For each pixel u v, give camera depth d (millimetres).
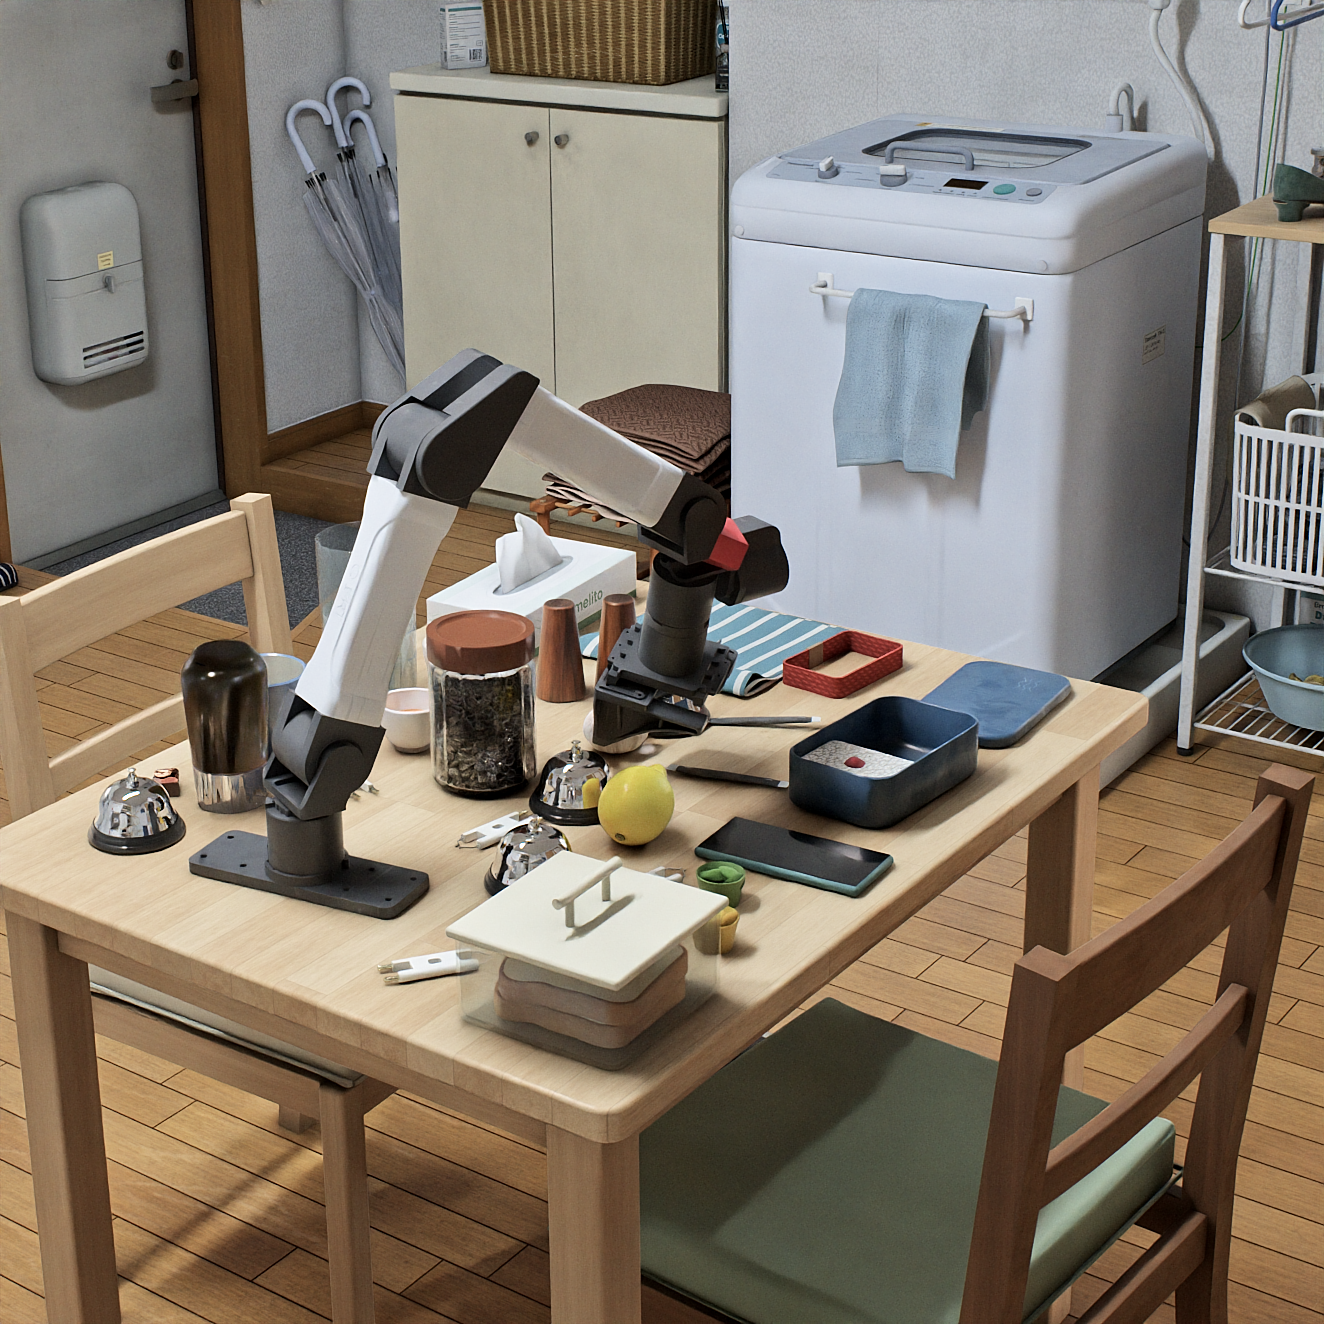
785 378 3894
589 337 4851
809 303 3825
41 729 2456
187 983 2020
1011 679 2355
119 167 5182
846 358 3723
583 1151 1761
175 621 4591
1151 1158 2059
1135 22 3995
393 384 5677
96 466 5285
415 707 2304
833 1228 1965
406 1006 1837
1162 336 3866
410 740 2260
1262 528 3689
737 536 2107
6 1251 2733
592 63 4743
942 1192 2005
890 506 3840
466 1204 2784
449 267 5028
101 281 5054
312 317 5564
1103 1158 1811
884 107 4324
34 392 5107
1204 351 3648
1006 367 3642
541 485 5035
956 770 2153
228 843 2086
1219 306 3617
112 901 2017
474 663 2129
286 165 5407
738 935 1921
